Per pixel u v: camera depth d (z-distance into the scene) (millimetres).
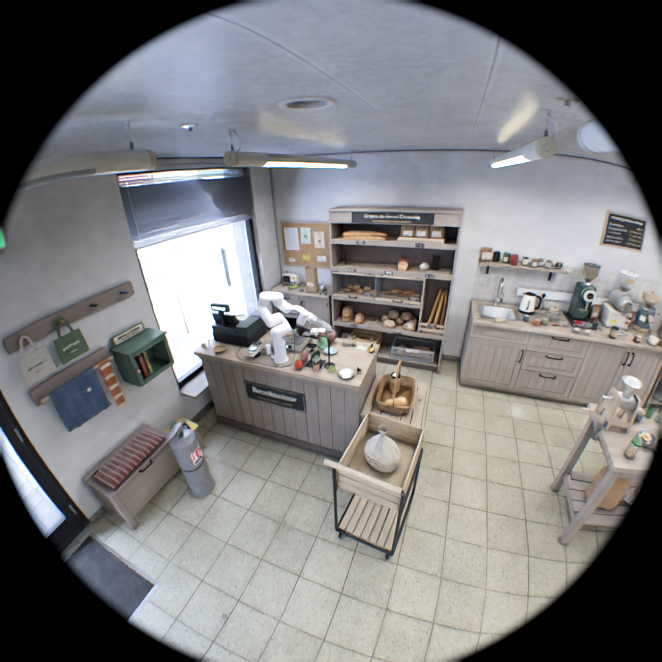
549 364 3020
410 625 1575
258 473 2626
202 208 2886
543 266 3074
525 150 1158
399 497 1613
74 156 773
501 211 3063
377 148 2912
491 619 1529
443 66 625
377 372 3902
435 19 385
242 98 871
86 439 2078
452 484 2441
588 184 2610
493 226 3162
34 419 1701
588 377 2909
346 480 1768
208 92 766
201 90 738
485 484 2411
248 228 3733
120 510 2006
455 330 3873
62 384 1842
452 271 3390
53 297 1752
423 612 1635
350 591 1780
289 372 2389
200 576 1859
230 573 1887
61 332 1834
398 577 1839
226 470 2658
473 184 3048
